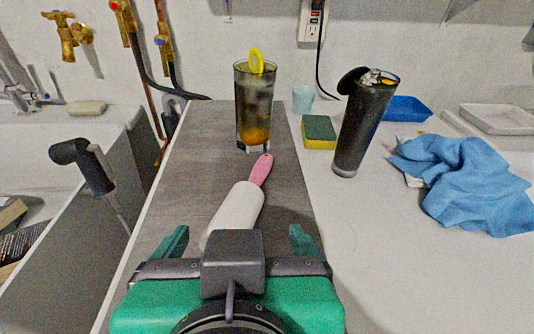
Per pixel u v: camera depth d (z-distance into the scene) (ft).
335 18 2.022
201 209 1.166
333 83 2.402
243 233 0.451
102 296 1.788
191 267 0.455
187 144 1.579
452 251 1.050
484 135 1.834
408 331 0.809
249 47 2.127
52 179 2.410
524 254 1.052
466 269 0.988
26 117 2.112
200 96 2.223
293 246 0.719
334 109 2.080
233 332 0.272
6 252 1.697
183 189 1.264
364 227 1.131
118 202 1.606
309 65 2.268
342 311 0.363
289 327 0.351
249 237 0.435
